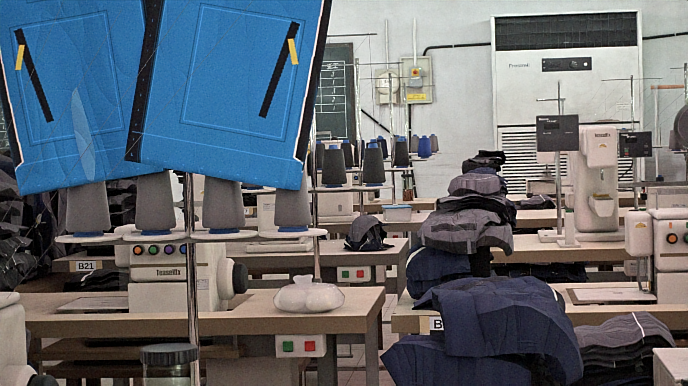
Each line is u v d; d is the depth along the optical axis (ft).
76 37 6.607
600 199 14.905
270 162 6.472
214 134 6.493
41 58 6.572
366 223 15.206
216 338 10.683
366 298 10.945
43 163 6.543
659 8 36.872
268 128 6.473
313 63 6.466
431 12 37.549
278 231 6.583
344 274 14.922
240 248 16.099
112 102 6.577
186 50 6.497
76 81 6.621
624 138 20.415
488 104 37.502
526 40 35.976
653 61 36.959
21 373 6.023
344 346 23.882
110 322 10.158
